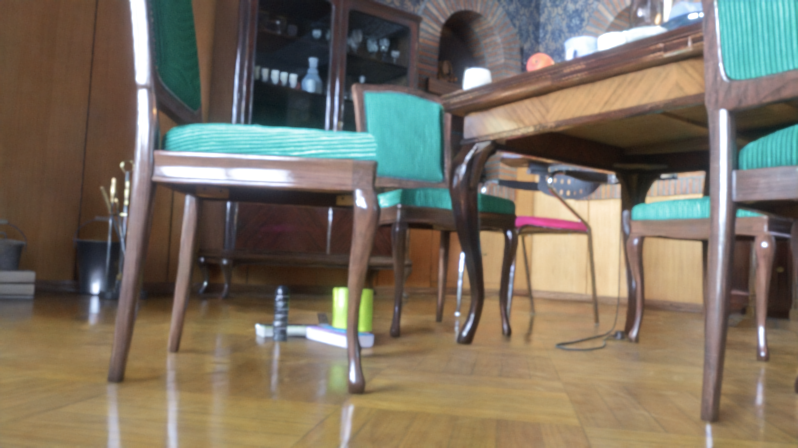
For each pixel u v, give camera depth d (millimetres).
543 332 2380
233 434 851
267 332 1870
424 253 4684
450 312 3134
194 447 785
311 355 1565
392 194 2108
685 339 2358
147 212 1149
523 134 1774
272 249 3492
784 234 1913
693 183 4204
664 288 4339
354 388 1129
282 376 1276
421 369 1438
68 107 3325
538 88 1676
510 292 2654
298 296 3806
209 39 3775
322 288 4170
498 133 1844
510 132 1802
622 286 4612
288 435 859
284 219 3538
